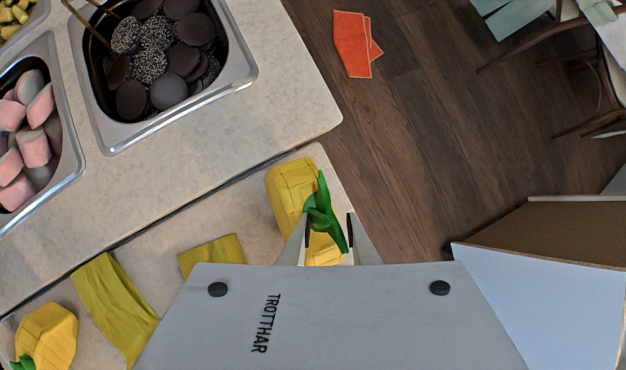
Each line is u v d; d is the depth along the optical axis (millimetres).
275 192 229
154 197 252
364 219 1151
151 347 64
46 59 217
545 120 1447
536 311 763
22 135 210
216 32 294
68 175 226
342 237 195
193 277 95
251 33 278
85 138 235
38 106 212
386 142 1184
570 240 754
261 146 278
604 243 628
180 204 259
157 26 269
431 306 82
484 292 1007
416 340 69
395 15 1225
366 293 89
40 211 218
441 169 1243
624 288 451
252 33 279
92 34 248
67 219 227
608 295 500
